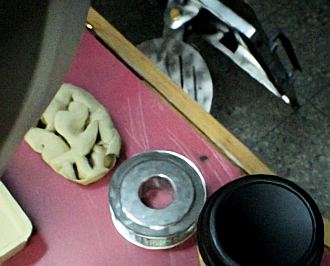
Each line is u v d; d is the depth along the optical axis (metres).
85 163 0.359
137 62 0.448
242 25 0.791
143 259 0.350
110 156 0.373
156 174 0.353
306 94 1.479
